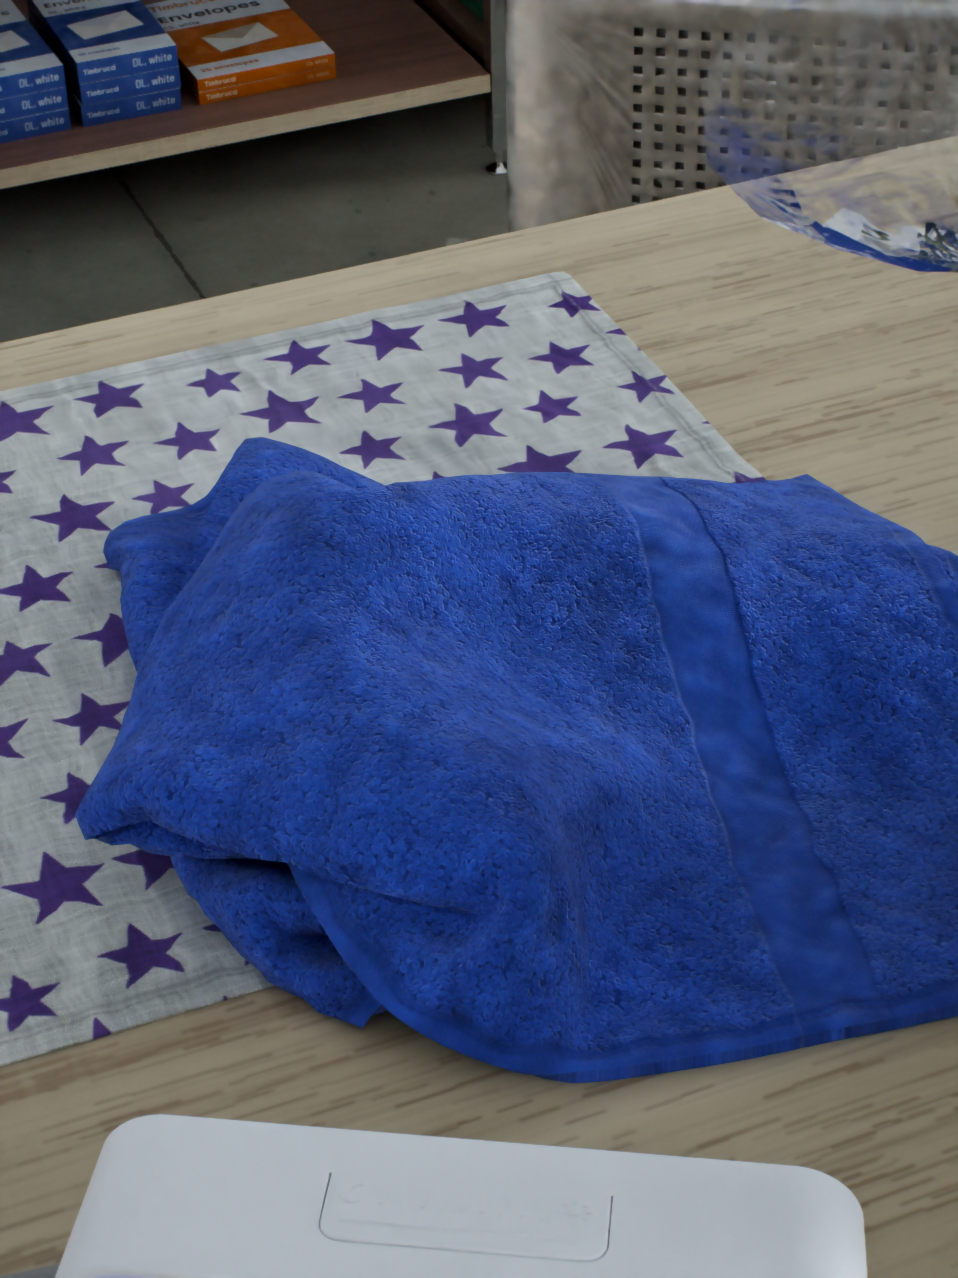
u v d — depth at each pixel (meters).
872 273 0.897
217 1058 0.599
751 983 0.609
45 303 2.851
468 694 0.638
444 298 0.887
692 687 0.676
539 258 0.911
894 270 0.898
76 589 0.751
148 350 0.864
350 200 3.037
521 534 0.685
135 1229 0.467
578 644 0.674
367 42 3.084
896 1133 0.576
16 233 2.986
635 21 1.296
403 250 2.934
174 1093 0.590
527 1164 0.482
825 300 0.882
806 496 0.747
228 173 3.101
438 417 0.822
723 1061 0.594
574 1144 0.575
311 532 0.659
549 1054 0.587
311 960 0.609
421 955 0.591
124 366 0.853
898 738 0.674
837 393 0.833
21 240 2.972
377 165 3.110
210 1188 0.476
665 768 0.656
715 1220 0.470
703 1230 0.468
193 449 0.811
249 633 0.644
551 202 1.365
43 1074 0.596
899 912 0.628
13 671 0.717
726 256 0.909
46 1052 0.601
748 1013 0.601
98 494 0.791
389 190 3.056
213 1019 0.609
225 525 0.691
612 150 1.340
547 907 0.590
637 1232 0.467
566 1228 0.468
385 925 0.595
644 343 0.861
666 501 0.709
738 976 0.611
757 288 0.890
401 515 0.668
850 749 0.672
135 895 0.643
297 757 0.611
